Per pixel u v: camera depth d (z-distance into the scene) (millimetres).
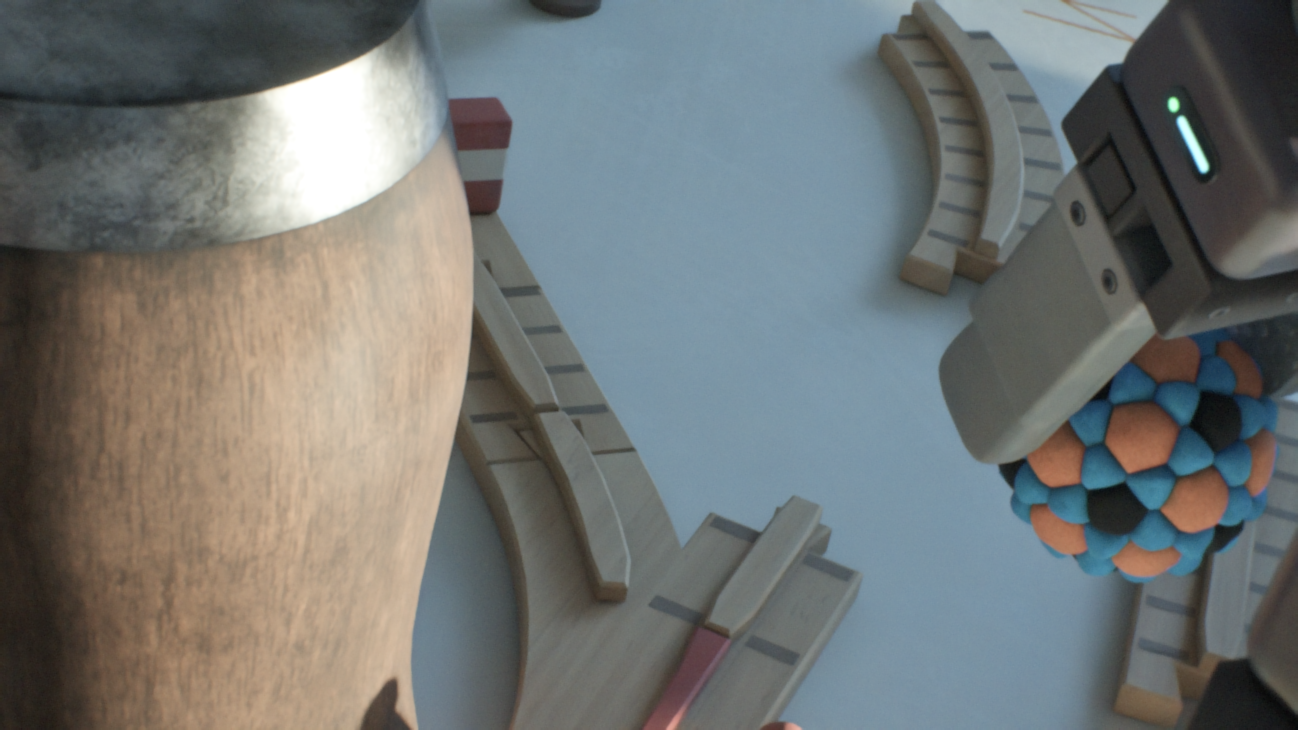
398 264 463
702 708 586
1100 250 508
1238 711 302
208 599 470
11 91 424
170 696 485
